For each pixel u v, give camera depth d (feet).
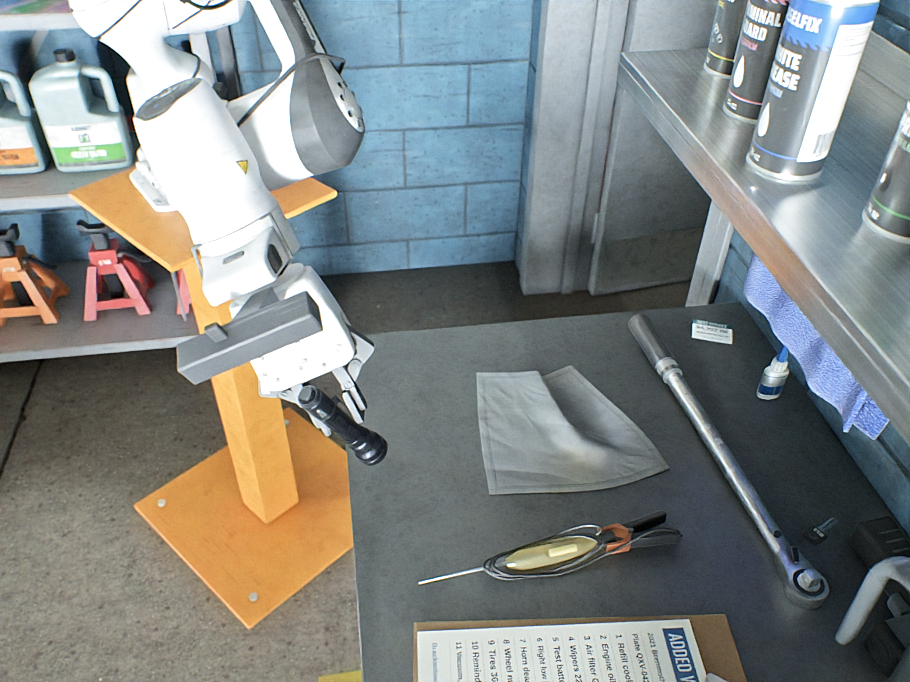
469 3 7.393
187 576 6.037
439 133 8.189
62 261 8.446
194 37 5.770
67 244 8.326
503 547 2.848
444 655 2.515
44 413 7.337
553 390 3.476
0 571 6.045
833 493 3.063
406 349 3.679
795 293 1.985
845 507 3.012
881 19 2.822
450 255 9.197
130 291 7.624
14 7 5.601
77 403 7.444
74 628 5.695
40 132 6.629
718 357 3.671
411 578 2.744
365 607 2.656
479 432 3.281
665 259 8.759
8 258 7.303
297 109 2.420
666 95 2.706
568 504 3.002
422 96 7.903
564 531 2.823
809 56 2.042
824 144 2.197
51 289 7.881
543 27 7.053
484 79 7.893
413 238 8.982
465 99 7.995
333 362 2.581
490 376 3.540
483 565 2.731
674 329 3.824
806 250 1.977
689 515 2.971
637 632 2.586
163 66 3.989
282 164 2.519
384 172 8.376
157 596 5.903
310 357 2.568
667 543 2.835
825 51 2.019
